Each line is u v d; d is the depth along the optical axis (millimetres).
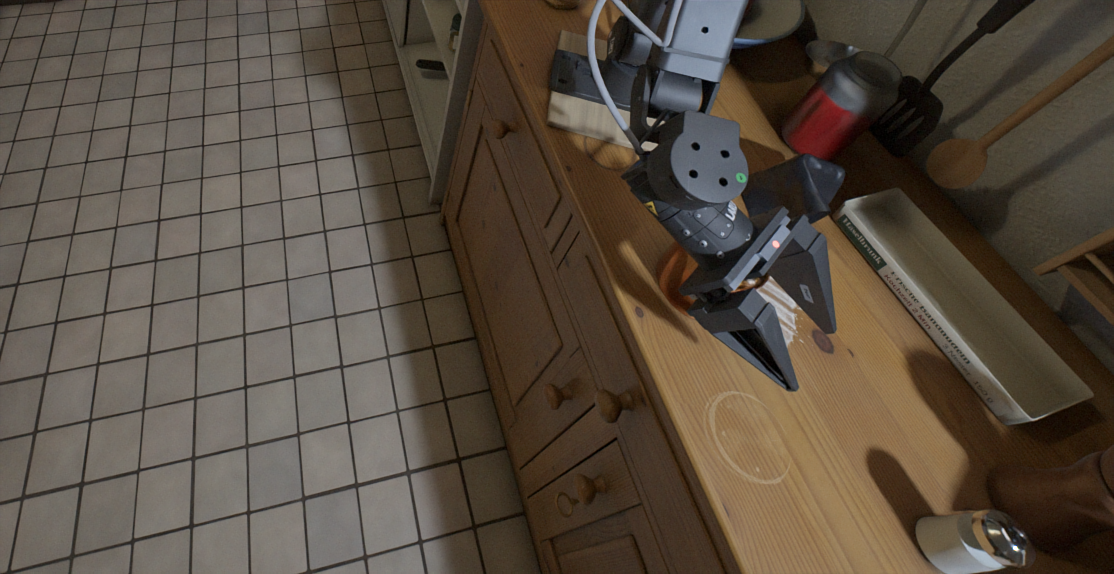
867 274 665
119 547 1096
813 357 601
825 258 516
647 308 628
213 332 1365
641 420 653
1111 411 577
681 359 594
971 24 700
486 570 1096
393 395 1291
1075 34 608
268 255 1499
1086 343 625
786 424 557
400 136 1775
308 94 1873
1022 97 658
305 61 1970
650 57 613
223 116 1797
